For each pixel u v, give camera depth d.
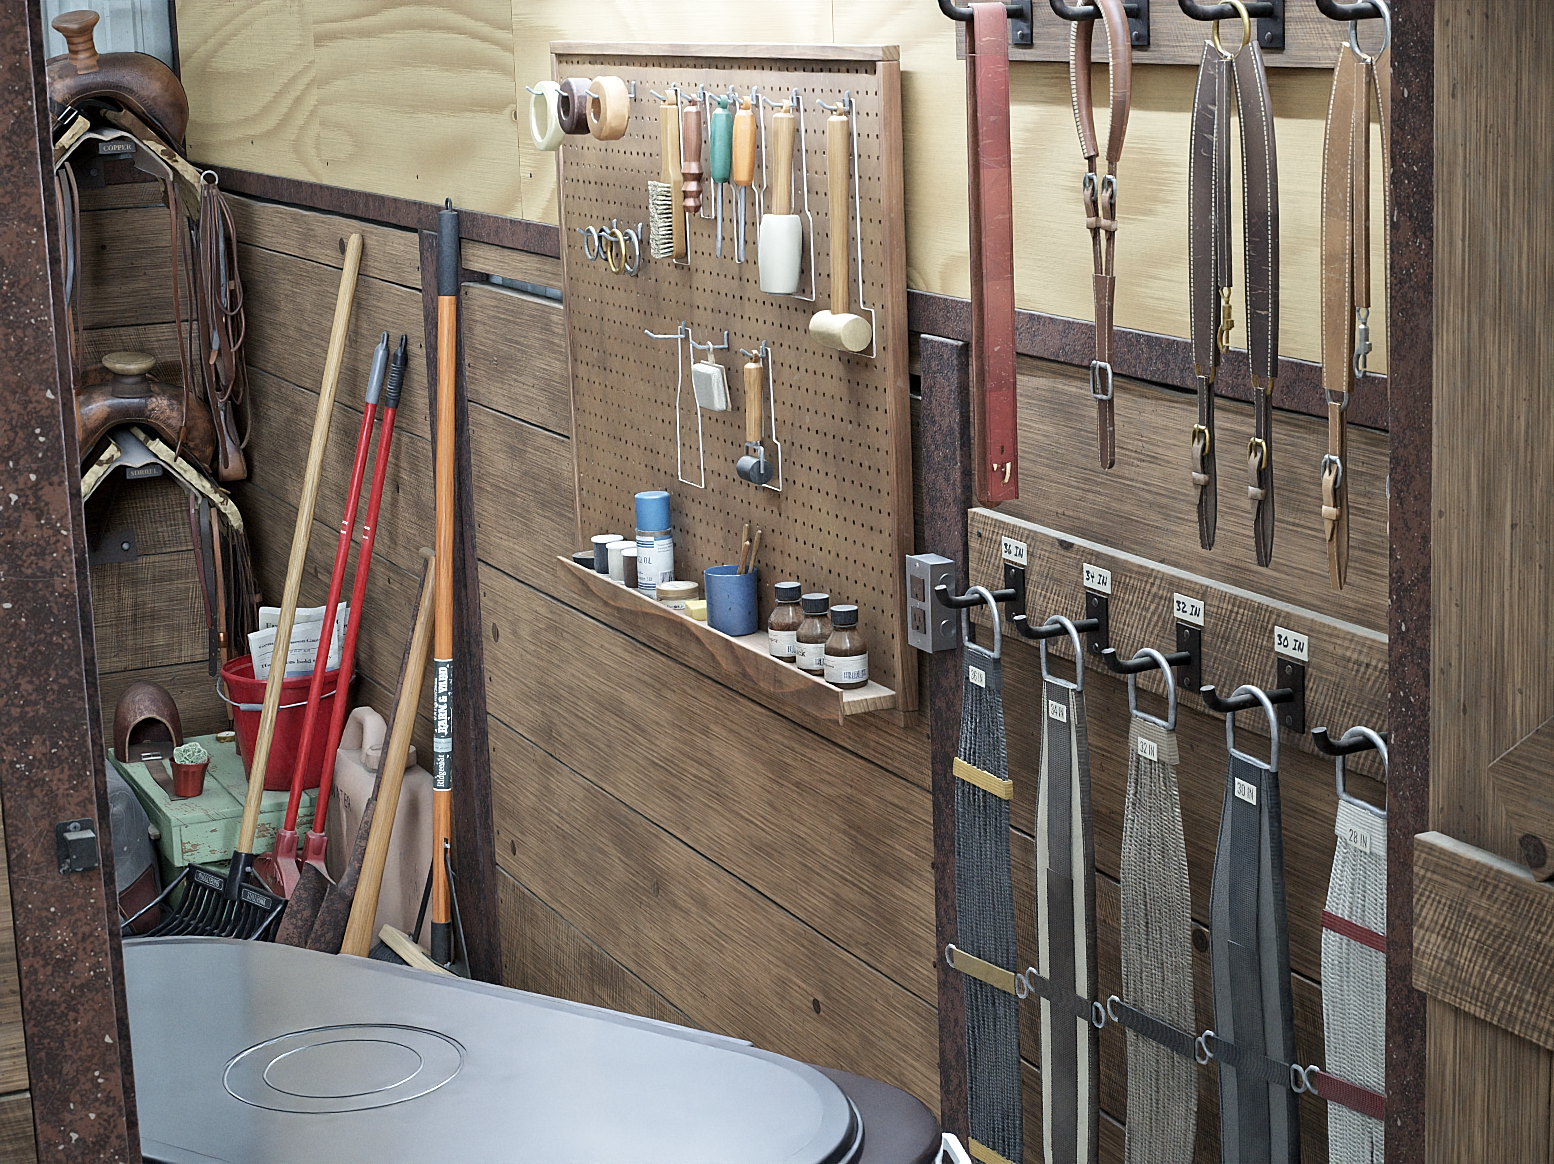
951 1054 3.635
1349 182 2.551
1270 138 2.657
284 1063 2.814
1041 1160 3.470
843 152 3.529
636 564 4.256
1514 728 2.240
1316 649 2.772
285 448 6.409
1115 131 2.898
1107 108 3.045
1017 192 3.244
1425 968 2.342
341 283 5.638
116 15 6.904
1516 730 2.238
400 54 5.293
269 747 5.650
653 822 4.570
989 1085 3.427
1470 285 2.221
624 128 4.138
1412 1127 2.472
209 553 6.398
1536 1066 2.265
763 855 4.159
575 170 4.434
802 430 3.776
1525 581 2.207
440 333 5.101
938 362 3.443
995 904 3.355
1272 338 2.692
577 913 4.946
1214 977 2.904
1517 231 2.165
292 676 5.898
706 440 4.081
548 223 4.670
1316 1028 2.886
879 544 3.604
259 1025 2.918
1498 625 2.242
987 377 3.186
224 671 5.932
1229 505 2.920
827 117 3.596
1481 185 2.195
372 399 5.580
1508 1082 2.299
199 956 3.136
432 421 5.361
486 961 5.438
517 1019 2.909
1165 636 3.025
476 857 5.405
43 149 1.852
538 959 5.175
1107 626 3.131
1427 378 2.330
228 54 6.474
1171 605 3.007
